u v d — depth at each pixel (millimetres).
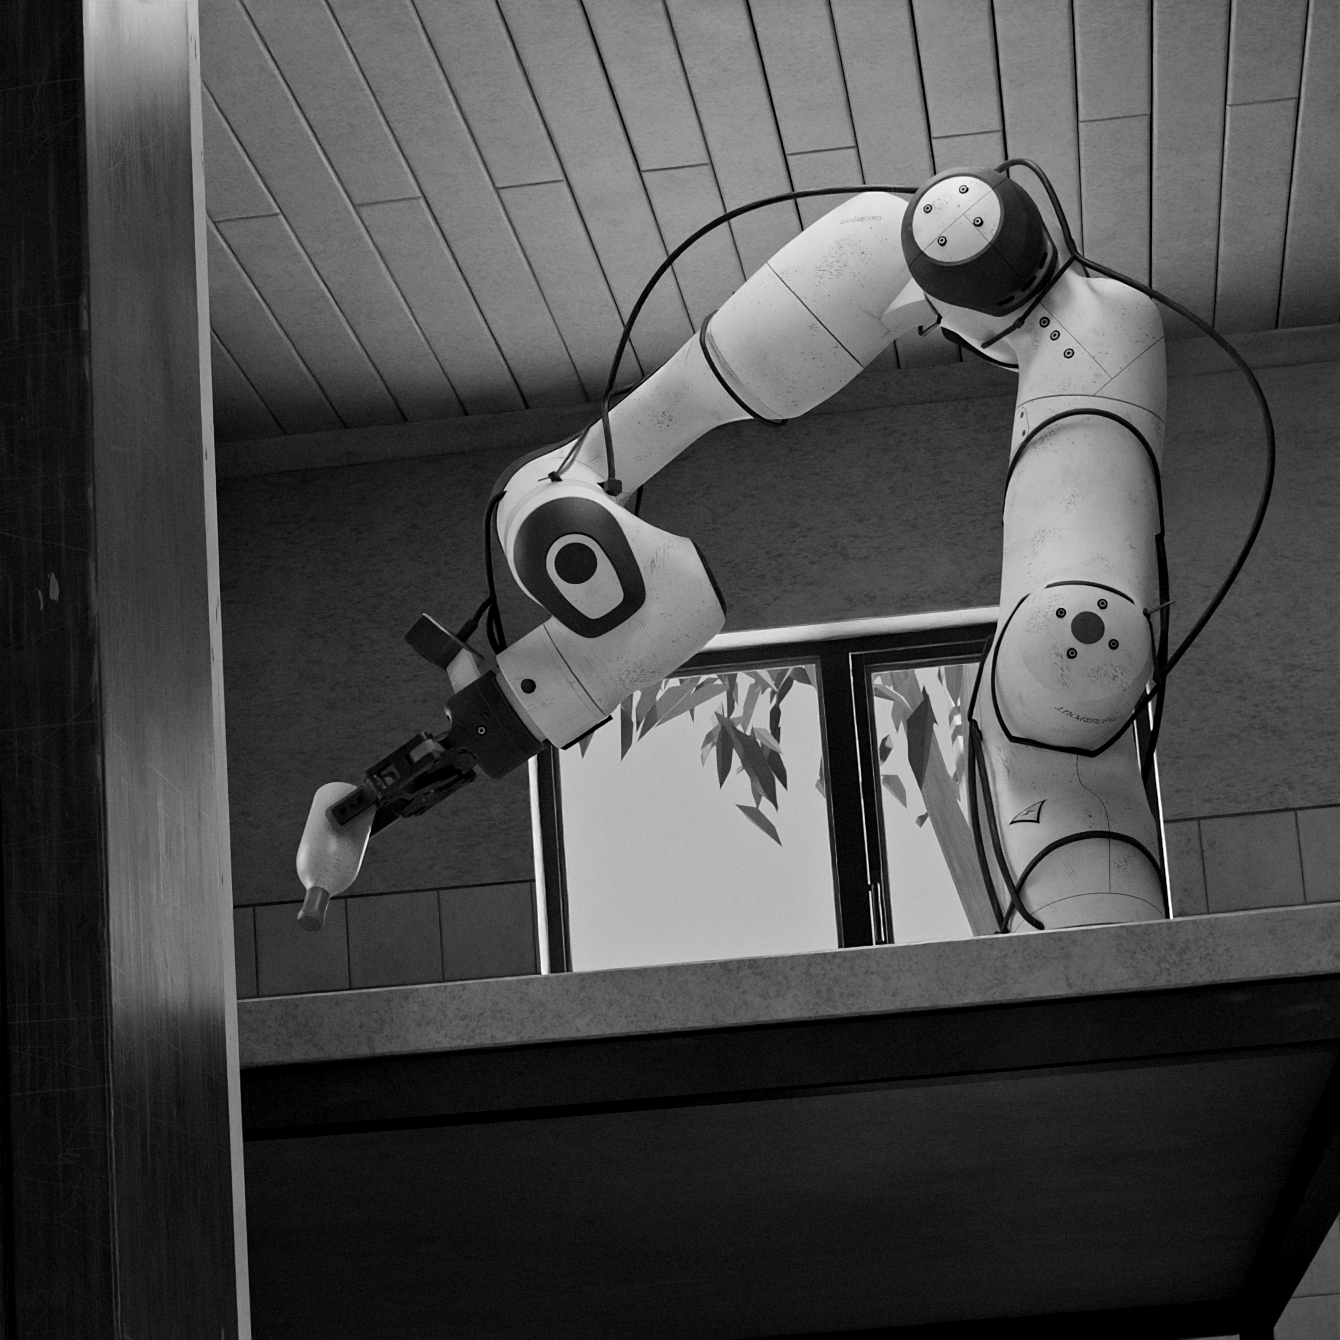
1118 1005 1817
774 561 6090
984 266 2703
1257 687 5896
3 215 1384
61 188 1382
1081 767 2672
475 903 6027
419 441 6230
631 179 5253
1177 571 5968
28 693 1333
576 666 2889
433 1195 2412
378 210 5314
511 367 5979
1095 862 2588
